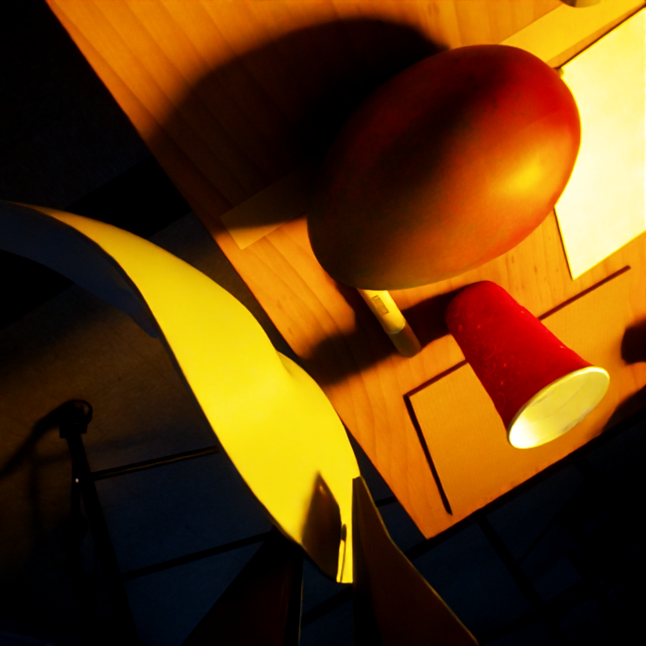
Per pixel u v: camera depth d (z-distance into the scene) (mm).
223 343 176
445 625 139
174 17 304
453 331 537
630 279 634
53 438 1685
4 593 2058
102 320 1494
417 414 629
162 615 2602
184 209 1386
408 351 531
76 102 1149
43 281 1363
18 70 1078
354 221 330
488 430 715
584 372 460
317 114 370
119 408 1710
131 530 2112
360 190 324
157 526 2158
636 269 626
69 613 2300
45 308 1410
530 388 464
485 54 326
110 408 1697
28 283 1352
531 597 2078
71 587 2193
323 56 348
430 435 669
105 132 1206
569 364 466
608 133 477
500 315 507
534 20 387
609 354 712
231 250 410
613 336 687
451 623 140
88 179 1254
